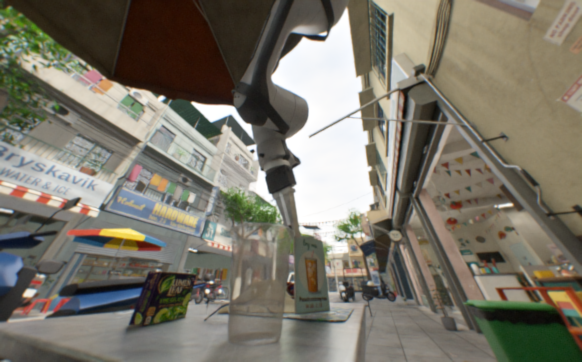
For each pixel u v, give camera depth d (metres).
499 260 6.665
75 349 0.150
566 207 1.111
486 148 1.566
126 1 1.050
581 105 0.919
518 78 1.193
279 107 0.345
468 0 1.407
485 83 1.456
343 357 0.136
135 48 1.201
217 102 1.429
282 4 0.285
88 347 0.153
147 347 0.155
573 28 0.874
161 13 1.083
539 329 0.799
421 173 3.050
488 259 6.808
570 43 0.899
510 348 0.819
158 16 1.092
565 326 0.774
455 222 6.320
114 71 1.285
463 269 2.950
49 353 0.155
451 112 1.885
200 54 1.242
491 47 1.323
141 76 1.306
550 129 1.087
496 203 5.368
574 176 1.029
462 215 6.832
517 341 0.816
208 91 1.398
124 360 0.128
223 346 0.160
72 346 0.155
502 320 0.860
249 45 1.164
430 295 4.952
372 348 1.929
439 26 1.812
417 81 2.278
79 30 1.076
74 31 1.072
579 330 1.135
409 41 2.486
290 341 0.176
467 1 1.418
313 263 0.381
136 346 0.157
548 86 1.039
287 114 0.364
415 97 2.199
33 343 0.171
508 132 1.369
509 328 0.843
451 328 2.761
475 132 1.524
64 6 0.984
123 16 1.092
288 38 1.084
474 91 1.591
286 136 0.444
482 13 1.321
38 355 0.159
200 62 1.270
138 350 0.147
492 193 5.253
